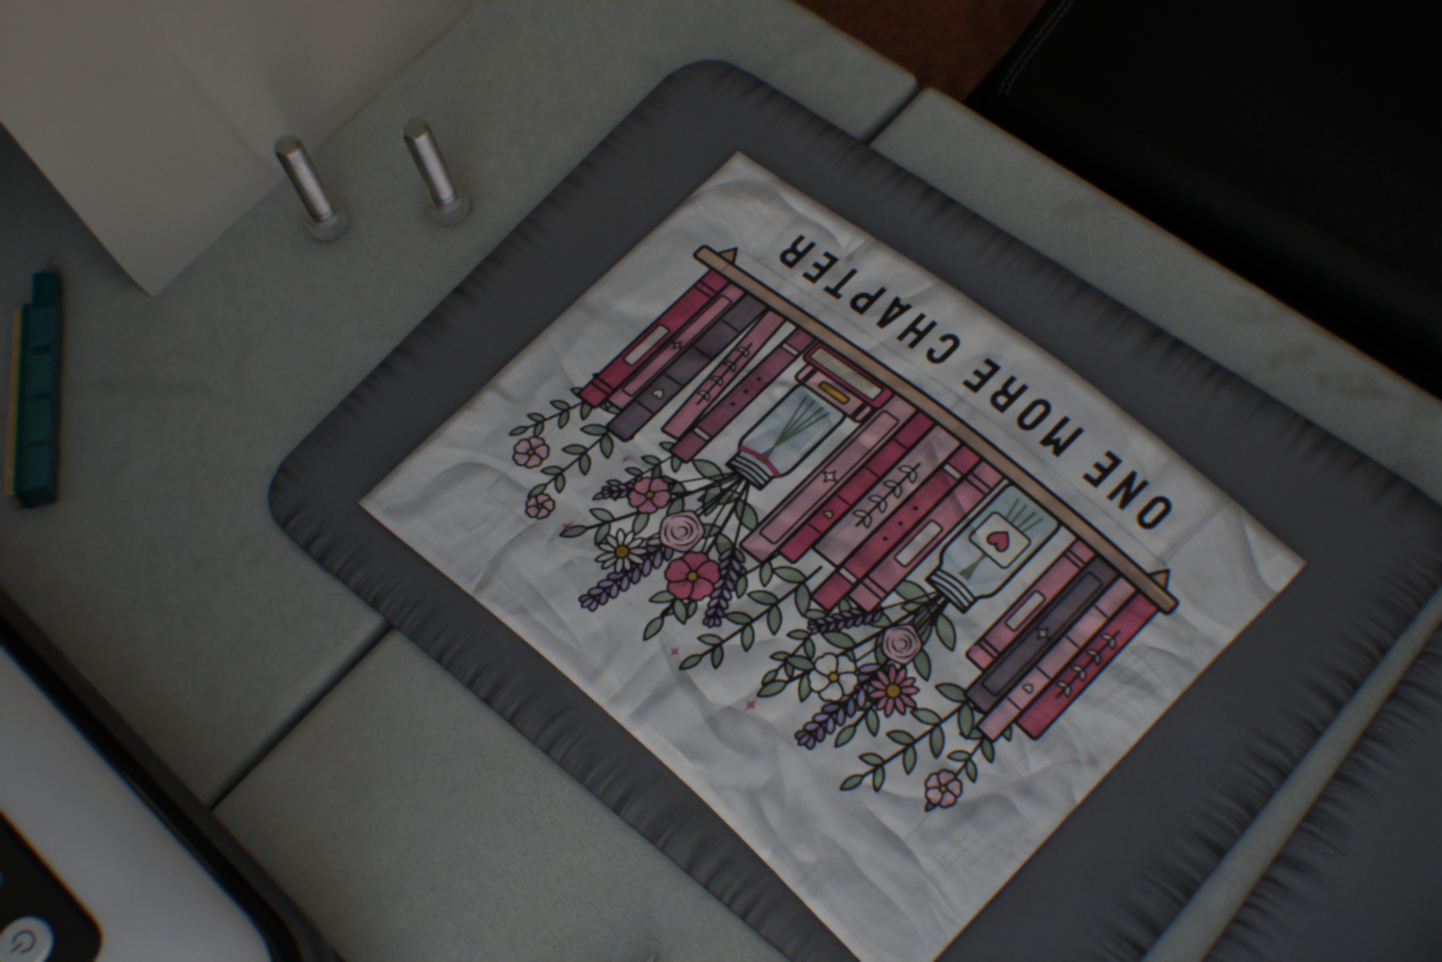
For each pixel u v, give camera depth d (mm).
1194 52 1189
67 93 956
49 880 763
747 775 827
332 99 1024
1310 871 772
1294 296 1134
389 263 977
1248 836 792
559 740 849
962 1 1926
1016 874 794
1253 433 859
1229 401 867
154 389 967
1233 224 1145
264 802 865
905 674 836
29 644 856
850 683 838
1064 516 855
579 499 896
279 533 921
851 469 881
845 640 847
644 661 857
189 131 992
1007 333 897
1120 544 846
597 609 871
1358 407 864
